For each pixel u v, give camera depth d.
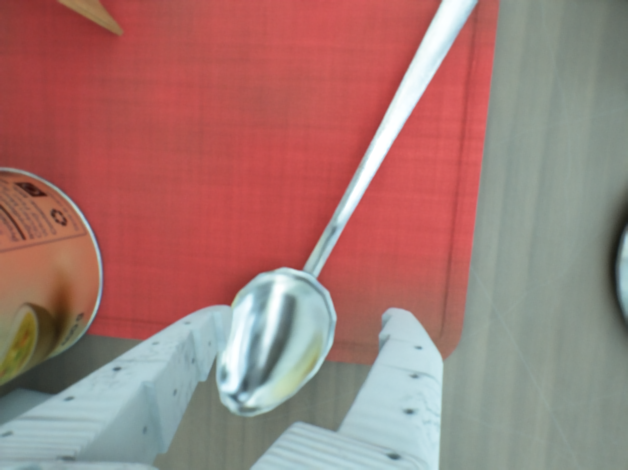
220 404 0.180
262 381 0.166
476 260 0.159
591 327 0.158
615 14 0.143
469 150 0.151
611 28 0.144
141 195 0.168
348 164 0.157
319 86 0.154
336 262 0.162
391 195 0.156
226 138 0.161
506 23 0.148
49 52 0.165
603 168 0.150
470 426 0.168
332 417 0.175
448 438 0.170
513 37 0.148
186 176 0.165
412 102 0.144
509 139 0.152
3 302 0.126
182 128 0.162
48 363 0.188
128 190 0.168
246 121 0.159
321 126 0.156
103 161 0.168
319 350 0.160
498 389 0.165
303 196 0.160
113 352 0.183
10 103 0.170
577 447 0.164
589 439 0.163
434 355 0.085
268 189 0.161
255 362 0.167
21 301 0.133
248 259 0.166
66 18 0.162
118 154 0.167
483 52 0.146
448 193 0.154
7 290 0.128
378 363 0.082
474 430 0.168
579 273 0.156
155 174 0.166
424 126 0.152
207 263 0.168
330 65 0.153
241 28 0.155
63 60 0.165
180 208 0.167
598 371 0.159
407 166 0.154
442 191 0.154
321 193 0.159
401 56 0.150
